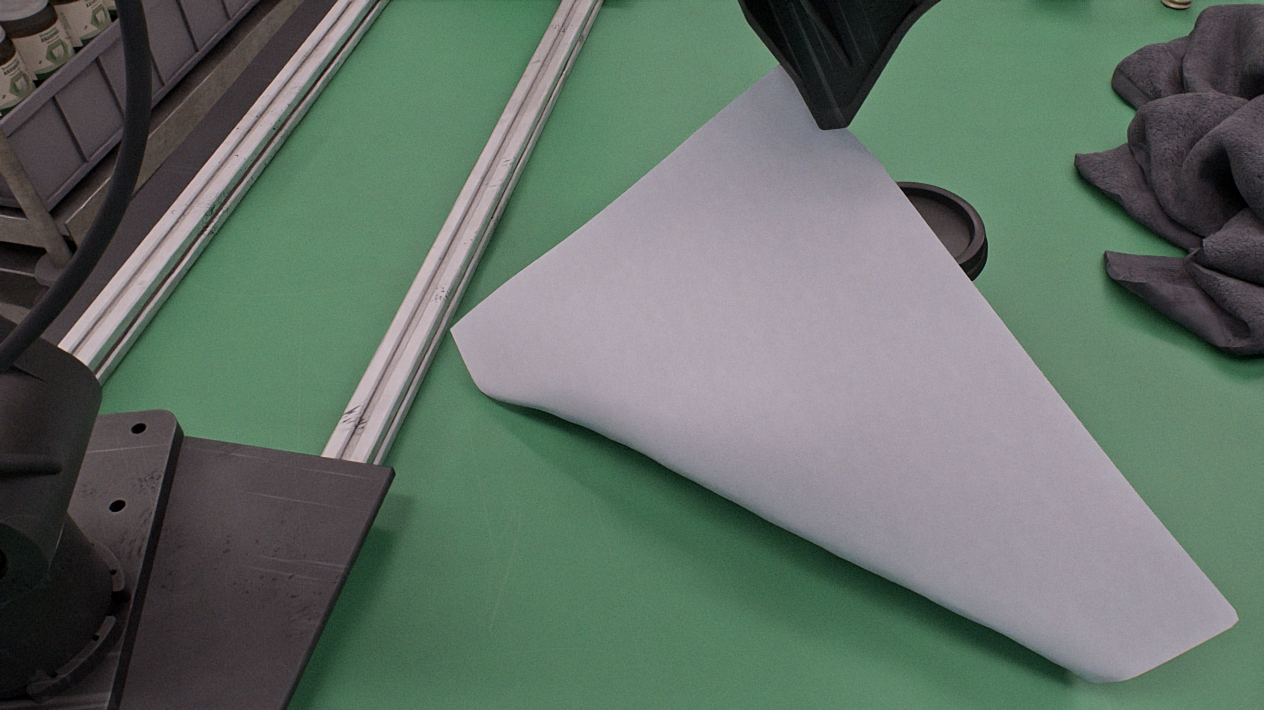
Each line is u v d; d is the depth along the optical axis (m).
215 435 0.520
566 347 0.501
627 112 0.706
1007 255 0.612
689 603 0.459
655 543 0.479
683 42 0.766
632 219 0.503
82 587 0.390
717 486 0.470
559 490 0.499
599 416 0.491
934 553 0.431
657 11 0.795
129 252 0.614
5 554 0.322
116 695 0.398
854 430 0.448
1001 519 0.423
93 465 0.465
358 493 0.467
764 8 0.415
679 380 0.478
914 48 0.762
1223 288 0.562
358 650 0.443
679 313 0.487
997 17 0.791
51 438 0.338
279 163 0.667
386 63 0.745
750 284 0.477
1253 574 0.470
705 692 0.431
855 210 0.461
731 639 0.447
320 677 0.435
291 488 0.468
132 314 0.555
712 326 0.480
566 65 0.730
